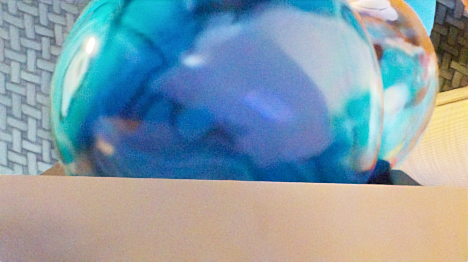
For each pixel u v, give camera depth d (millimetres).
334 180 149
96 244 100
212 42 143
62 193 111
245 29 144
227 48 143
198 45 142
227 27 144
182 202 110
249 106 142
